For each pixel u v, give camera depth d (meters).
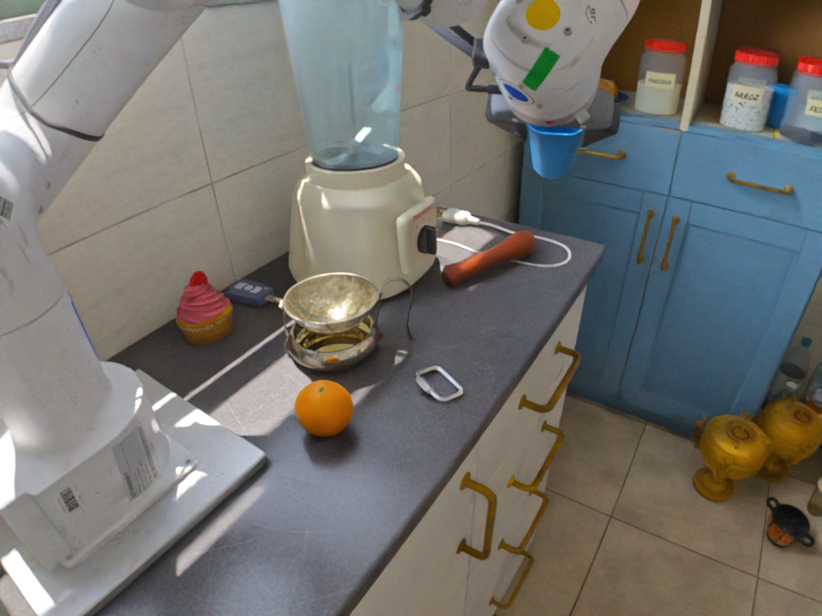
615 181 1.238
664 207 1.202
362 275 0.612
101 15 0.307
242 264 0.698
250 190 0.670
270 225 0.721
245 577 0.347
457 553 0.597
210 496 0.391
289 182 0.726
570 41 0.287
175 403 0.480
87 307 0.523
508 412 0.596
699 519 1.295
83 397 0.337
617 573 1.189
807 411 1.280
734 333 1.254
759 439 1.229
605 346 1.505
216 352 0.563
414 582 0.493
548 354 0.686
